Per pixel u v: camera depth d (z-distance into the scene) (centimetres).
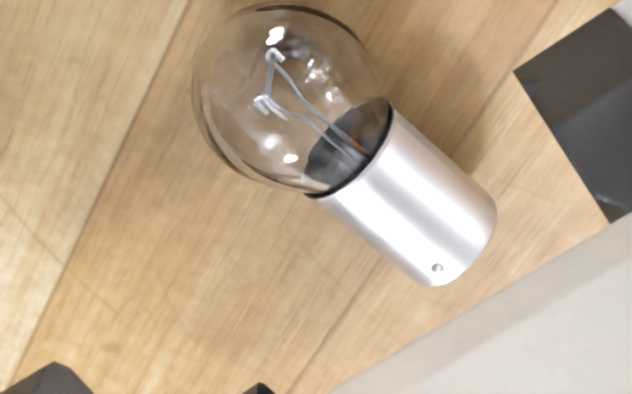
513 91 16.8
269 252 19.1
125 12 17.2
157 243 19.5
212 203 18.8
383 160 15.8
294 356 20.3
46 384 11.2
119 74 17.8
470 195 16.6
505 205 17.8
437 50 16.6
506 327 5.7
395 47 16.7
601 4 15.8
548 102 9.7
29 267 20.3
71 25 17.5
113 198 19.1
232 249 19.2
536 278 6.1
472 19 16.3
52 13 17.4
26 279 20.4
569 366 5.2
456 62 16.7
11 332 21.2
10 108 18.5
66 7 17.3
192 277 19.7
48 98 18.3
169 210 19.0
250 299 19.8
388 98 17.2
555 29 16.1
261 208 18.7
